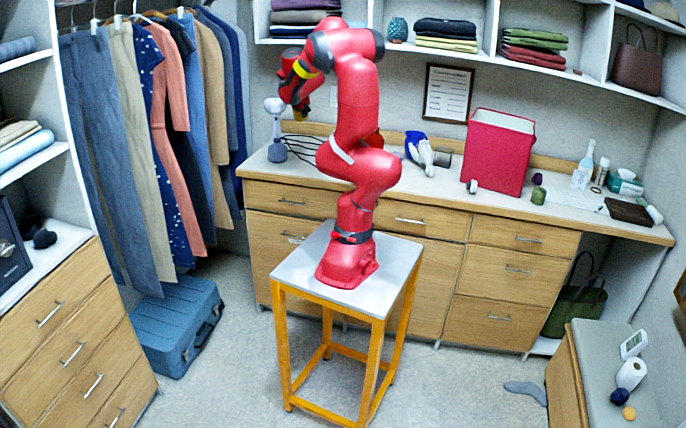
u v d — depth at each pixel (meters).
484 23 1.543
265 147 1.907
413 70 1.764
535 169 1.764
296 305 2.012
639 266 1.477
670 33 1.163
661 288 1.275
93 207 1.325
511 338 1.726
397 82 1.817
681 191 1.199
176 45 1.250
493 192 1.525
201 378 1.749
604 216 1.370
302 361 1.876
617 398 1.017
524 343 1.719
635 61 1.192
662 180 1.374
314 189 1.632
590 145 1.541
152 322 1.752
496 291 1.620
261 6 1.535
